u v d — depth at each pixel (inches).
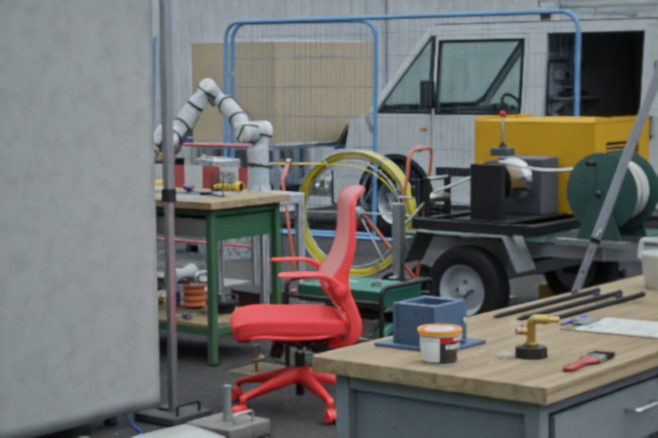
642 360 143.97
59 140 249.79
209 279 319.67
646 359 144.62
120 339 263.15
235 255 499.98
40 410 249.52
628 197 336.57
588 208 341.42
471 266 353.25
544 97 518.57
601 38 555.33
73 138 252.15
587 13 542.18
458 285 357.88
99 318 258.84
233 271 471.91
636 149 381.93
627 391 144.46
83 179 254.34
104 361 260.37
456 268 356.78
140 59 263.22
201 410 272.55
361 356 144.89
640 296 179.34
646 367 144.71
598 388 141.11
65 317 252.75
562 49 531.43
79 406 256.22
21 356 245.88
